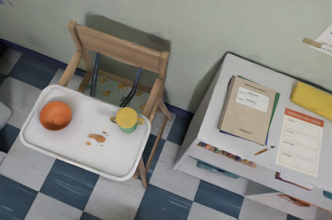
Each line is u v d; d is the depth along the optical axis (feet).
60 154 2.932
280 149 2.834
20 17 4.528
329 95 2.977
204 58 3.602
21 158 5.285
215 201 5.320
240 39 2.992
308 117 2.988
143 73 4.730
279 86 3.095
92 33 3.011
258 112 2.906
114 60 4.692
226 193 5.390
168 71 4.317
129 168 2.947
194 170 5.273
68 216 5.002
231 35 2.989
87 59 3.700
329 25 2.357
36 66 5.986
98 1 3.330
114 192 5.221
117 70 5.032
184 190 5.344
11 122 5.511
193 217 5.184
